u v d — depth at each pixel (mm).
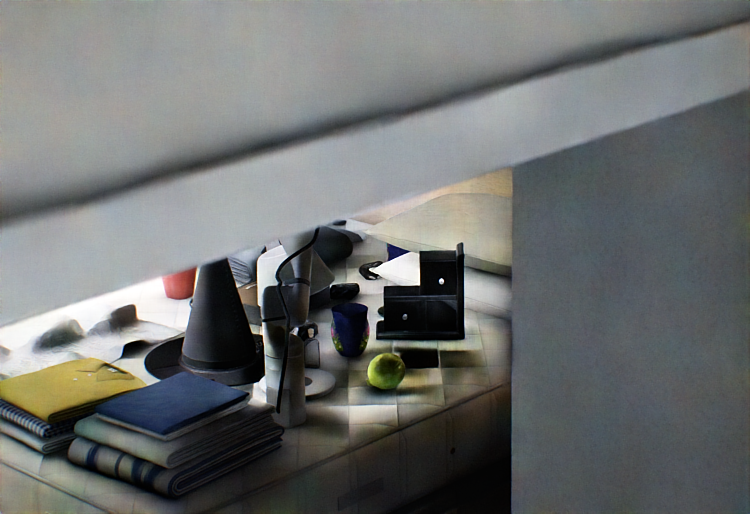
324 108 1107
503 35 1209
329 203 1105
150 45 1004
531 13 1225
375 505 4541
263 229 1071
